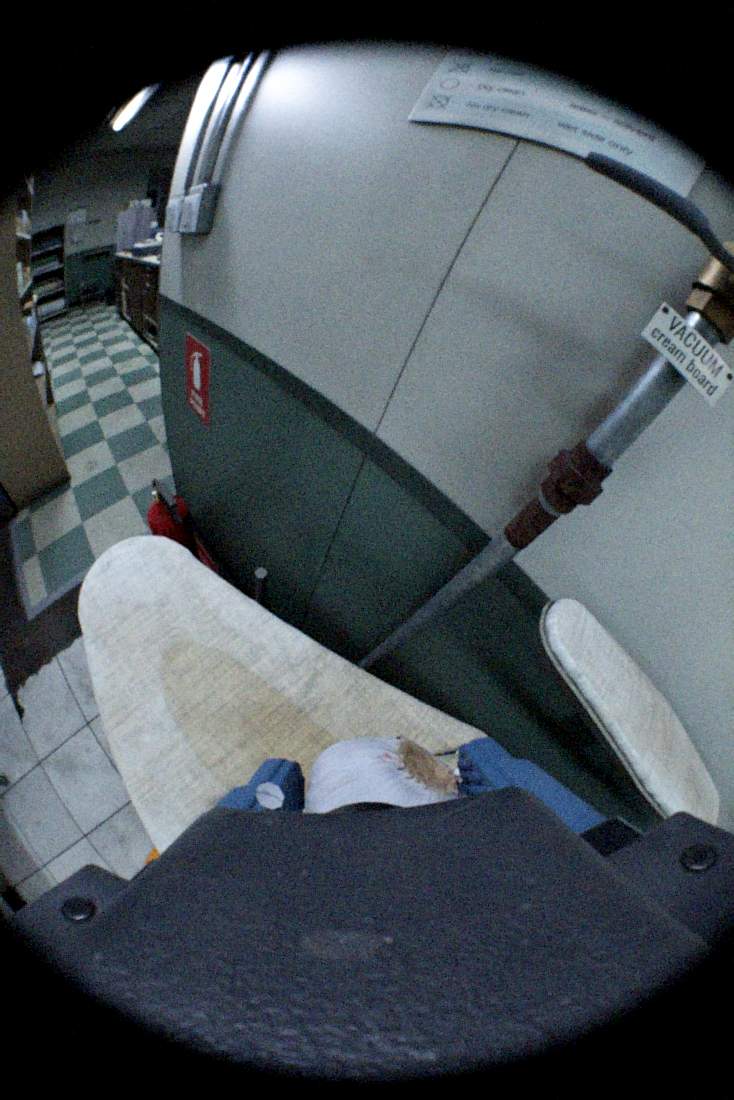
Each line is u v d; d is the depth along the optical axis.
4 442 0.672
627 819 0.389
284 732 0.262
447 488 0.357
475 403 0.278
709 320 0.069
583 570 0.287
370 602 0.600
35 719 0.617
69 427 1.316
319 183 0.188
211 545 1.236
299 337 0.367
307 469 0.516
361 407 0.373
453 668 0.533
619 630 0.282
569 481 0.196
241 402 0.544
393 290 0.252
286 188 0.208
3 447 0.680
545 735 0.454
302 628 0.948
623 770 0.192
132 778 0.183
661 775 0.165
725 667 0.185
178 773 0.205
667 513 0.196
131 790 0.177
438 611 0.383
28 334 0.539
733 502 0.140
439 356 0.272
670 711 0.212
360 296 0.278
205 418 0.683
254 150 0.162
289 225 0.252
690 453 0.157
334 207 0.209
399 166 0.140
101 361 1.750
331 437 0.438
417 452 0.358
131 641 0.250
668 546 0.206
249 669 0.284
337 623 0.752
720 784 0.199
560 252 0.137
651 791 0.164
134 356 1.903
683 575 0.203
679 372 0.105
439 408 0.307
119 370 1.748
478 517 0.349
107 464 1.306
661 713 0.205
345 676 0.313
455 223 0.168
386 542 0.480
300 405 0.443
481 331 0.229
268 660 0.295
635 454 0.196
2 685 0.586
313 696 0.292
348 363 0.346
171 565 0.307
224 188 0.237
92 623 0.239
